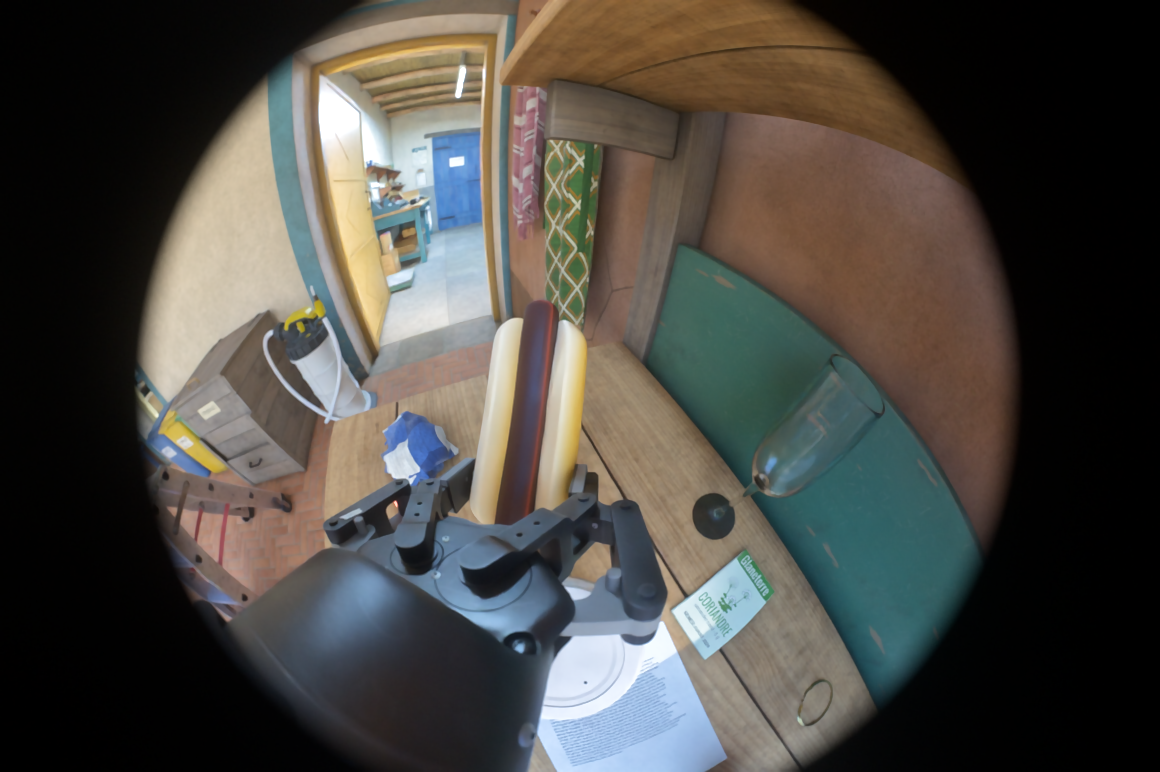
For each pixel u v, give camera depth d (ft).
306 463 2.943
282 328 2.145
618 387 1.250
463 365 5.113
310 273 2.637
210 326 1.395
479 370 5.033
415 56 2.335
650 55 0.223
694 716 0.284
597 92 0.451
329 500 0.674
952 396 0.195
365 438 0.912
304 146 1.246
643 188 1.189
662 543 0.752
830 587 0.488
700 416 1.148
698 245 1.006
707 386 1.063
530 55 0.250
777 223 0.648
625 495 0.885
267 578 1.268
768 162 0.541
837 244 0.471
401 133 8.335
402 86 4.254
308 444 3.174
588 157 1.107
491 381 0.511
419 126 8.588
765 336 0.733
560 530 0.285
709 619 0.534
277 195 1.366
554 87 0.410
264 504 1.736
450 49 2.623
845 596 0.409
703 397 1.102
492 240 4.844
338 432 0.903
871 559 0.354
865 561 0.374
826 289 0.575
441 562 0.214
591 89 0.439
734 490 0.889
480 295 7.291
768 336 0.721
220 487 0.940
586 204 1.322
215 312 1.400
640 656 0.271
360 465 0.819
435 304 6.903
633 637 0.172
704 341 1.011
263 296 2.158
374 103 4.449
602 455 0.995
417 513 0.272
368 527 0.265
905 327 0.333
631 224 1.410
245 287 1.769
